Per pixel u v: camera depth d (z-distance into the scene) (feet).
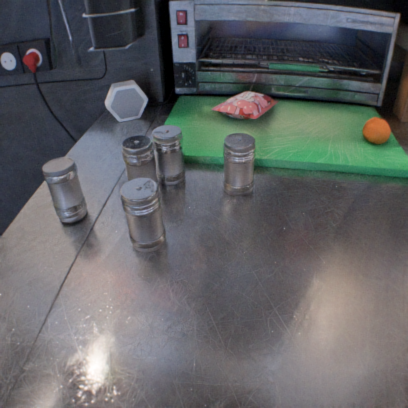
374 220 1.632
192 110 2.586
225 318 1.244
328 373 1.047
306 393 1.000
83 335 1.194
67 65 2.737
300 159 1.984
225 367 1.091
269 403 0.984
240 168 1.703
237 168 1.704
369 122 2.082
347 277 1.363
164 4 2.615
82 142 2.379
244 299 1.308
